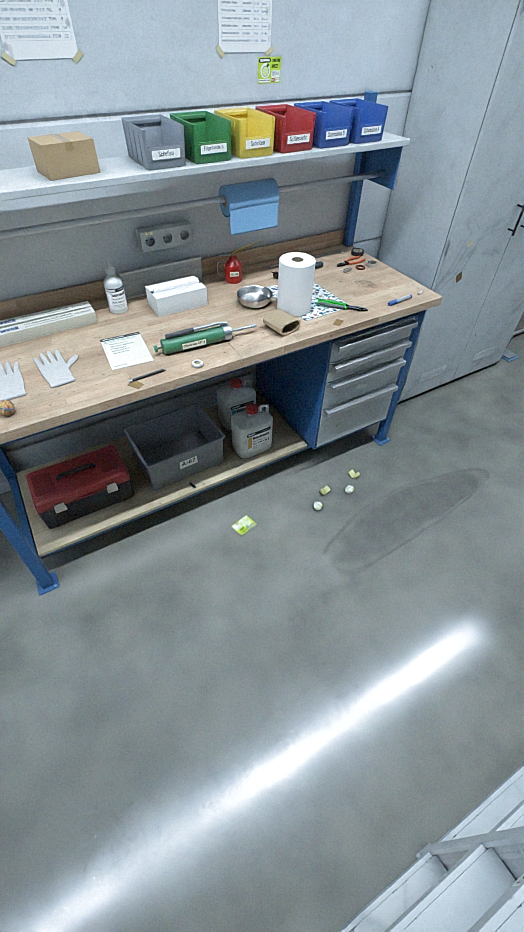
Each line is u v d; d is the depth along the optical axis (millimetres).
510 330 2953
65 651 1768
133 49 1444
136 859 1352
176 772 1503
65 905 1282
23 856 1352
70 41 1358
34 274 1720
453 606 1928
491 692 1693
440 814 1439
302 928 1259
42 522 1976
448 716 1634
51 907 1278
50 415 1373
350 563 2063
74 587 1955
